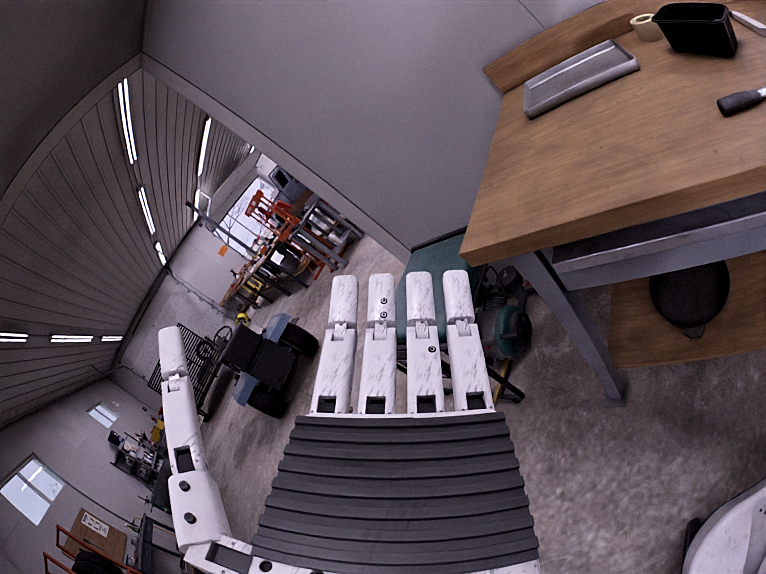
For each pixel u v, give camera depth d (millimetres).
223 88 1113
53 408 2990
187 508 65
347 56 837
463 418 94
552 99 458
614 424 748
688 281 592
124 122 2270
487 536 54
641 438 628
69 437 2792
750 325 327
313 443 91
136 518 2469
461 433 88
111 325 6086
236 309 10628
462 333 144
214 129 5619
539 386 1110
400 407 1709
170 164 4695
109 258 4205
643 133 257
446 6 571
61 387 3537
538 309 1345
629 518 478
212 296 10175
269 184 12014
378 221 1615
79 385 4712
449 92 838
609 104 338
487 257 449
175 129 3872
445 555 50
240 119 1281
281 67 946
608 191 282
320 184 1529
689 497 339
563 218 328
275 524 60
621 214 265
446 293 158
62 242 2330
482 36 618
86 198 2487
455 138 991
